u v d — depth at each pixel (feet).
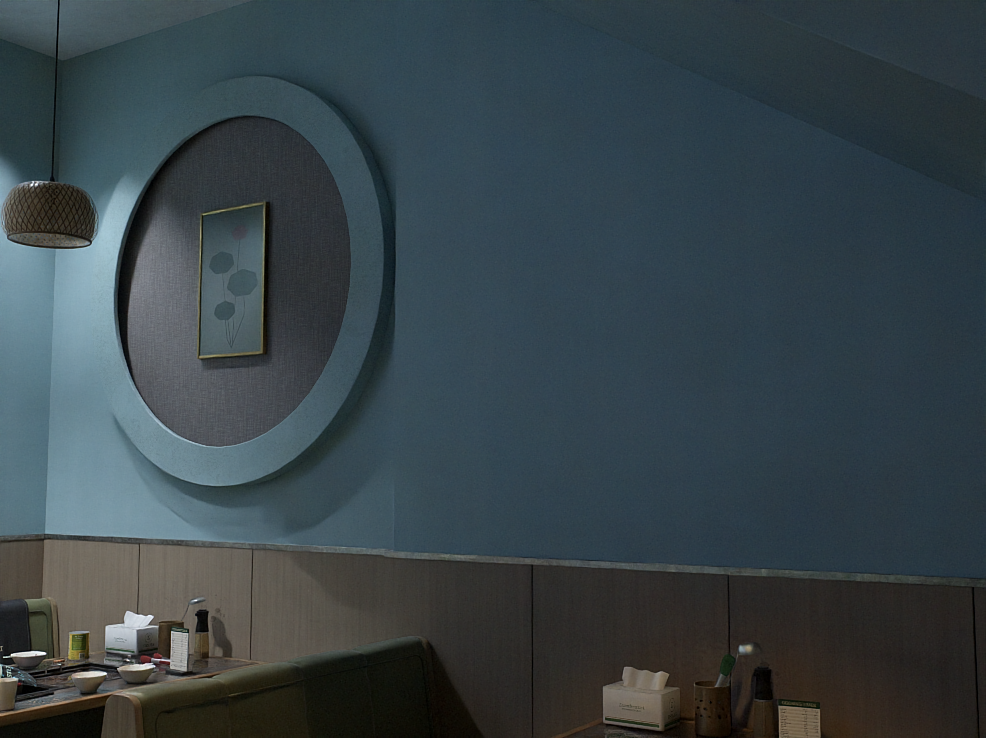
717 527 10.979
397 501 13.143
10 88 16.987
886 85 6.784
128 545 15.938
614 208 11.880
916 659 9.821
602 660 11.469
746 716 10.606
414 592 12.825
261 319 14.831
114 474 16.323
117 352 16.148
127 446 16.216
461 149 13.039
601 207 11.967
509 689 12.040
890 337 10.223
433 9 13.431
